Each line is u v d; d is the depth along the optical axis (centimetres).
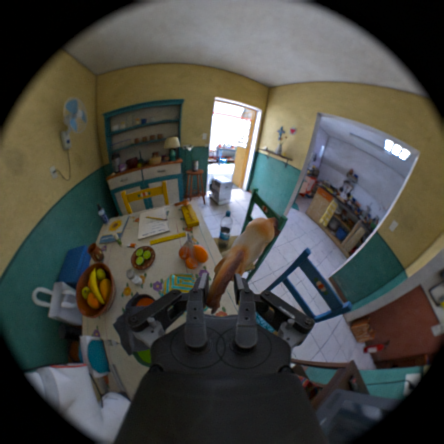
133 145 108.7
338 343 55.3
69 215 49.1
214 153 472.0
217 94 108.2
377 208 150.6
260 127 178.0
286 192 187.5
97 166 93.1
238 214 214.3
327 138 234.8
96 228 101.8
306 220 237.5
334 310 28.8
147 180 139.7
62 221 38.9
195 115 128.8
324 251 171.7
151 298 33.1
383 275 44.9
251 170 251.3
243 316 6.5
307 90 59.4
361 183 187.5
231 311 38.8
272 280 128.7
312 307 100.5
